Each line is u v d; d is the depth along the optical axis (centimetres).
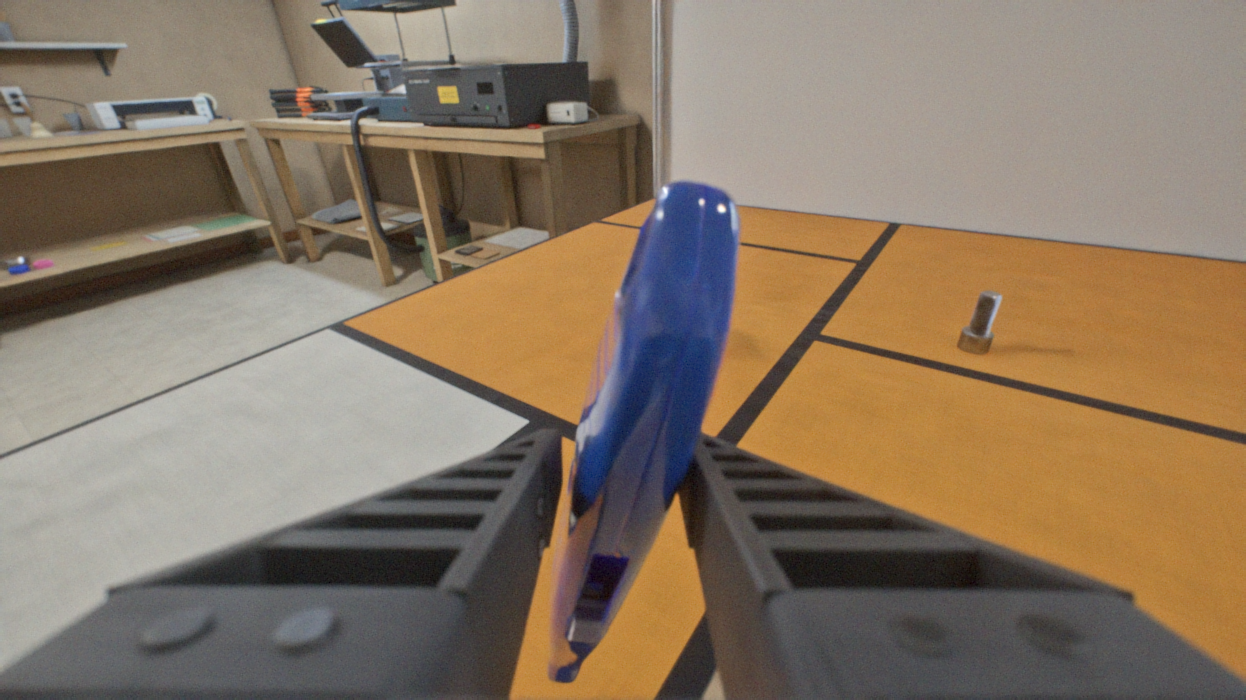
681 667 27.3
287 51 358.8
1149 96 72.3
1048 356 53.3
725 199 7.5
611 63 219.9
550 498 9.7
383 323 67.3
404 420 48.0
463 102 194.3
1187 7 67.0
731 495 7.3
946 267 76.5
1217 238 74.3
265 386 54.5
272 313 271.5
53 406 199.6
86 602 32.3
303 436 46.5
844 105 94.7
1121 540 33.2
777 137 104.1
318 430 47.2
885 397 48.1
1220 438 41.3
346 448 44.7
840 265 79.0
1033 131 81.0
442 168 308.2
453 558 5.9
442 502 7.1
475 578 5.1
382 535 6.1
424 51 281.6
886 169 95.1
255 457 44.2
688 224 7.3
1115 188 78.3
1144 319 59.5
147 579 5.0
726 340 7.5
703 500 8.3
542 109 197.2
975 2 78.6
